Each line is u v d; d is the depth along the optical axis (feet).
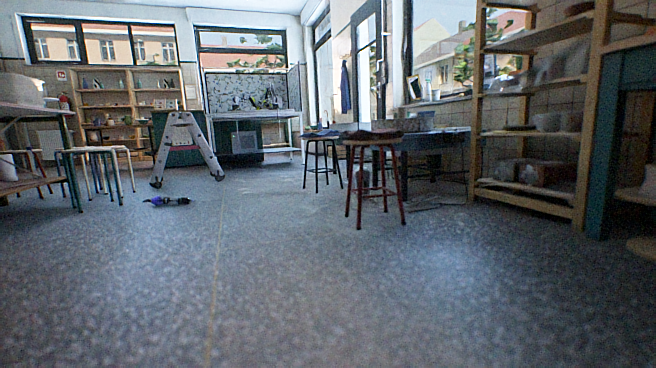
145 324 2.840
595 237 4.256
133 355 2.444
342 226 5.389
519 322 2.624
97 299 3.322
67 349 2.550
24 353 2.526
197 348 2.489
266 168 14.267
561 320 2.624
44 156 20.347
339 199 7.427
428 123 6.918
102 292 3.468
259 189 9.185
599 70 4.166
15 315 3.088
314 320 2.782
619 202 4.260
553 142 6.418
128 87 20.710
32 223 6.547
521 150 6.858
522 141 6.813
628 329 2.476
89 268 4.129
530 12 6.342
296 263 3.985
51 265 4.288
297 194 8.225
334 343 2.473
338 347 2.426
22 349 2.576
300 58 24.950
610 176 4.067
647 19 4.511
